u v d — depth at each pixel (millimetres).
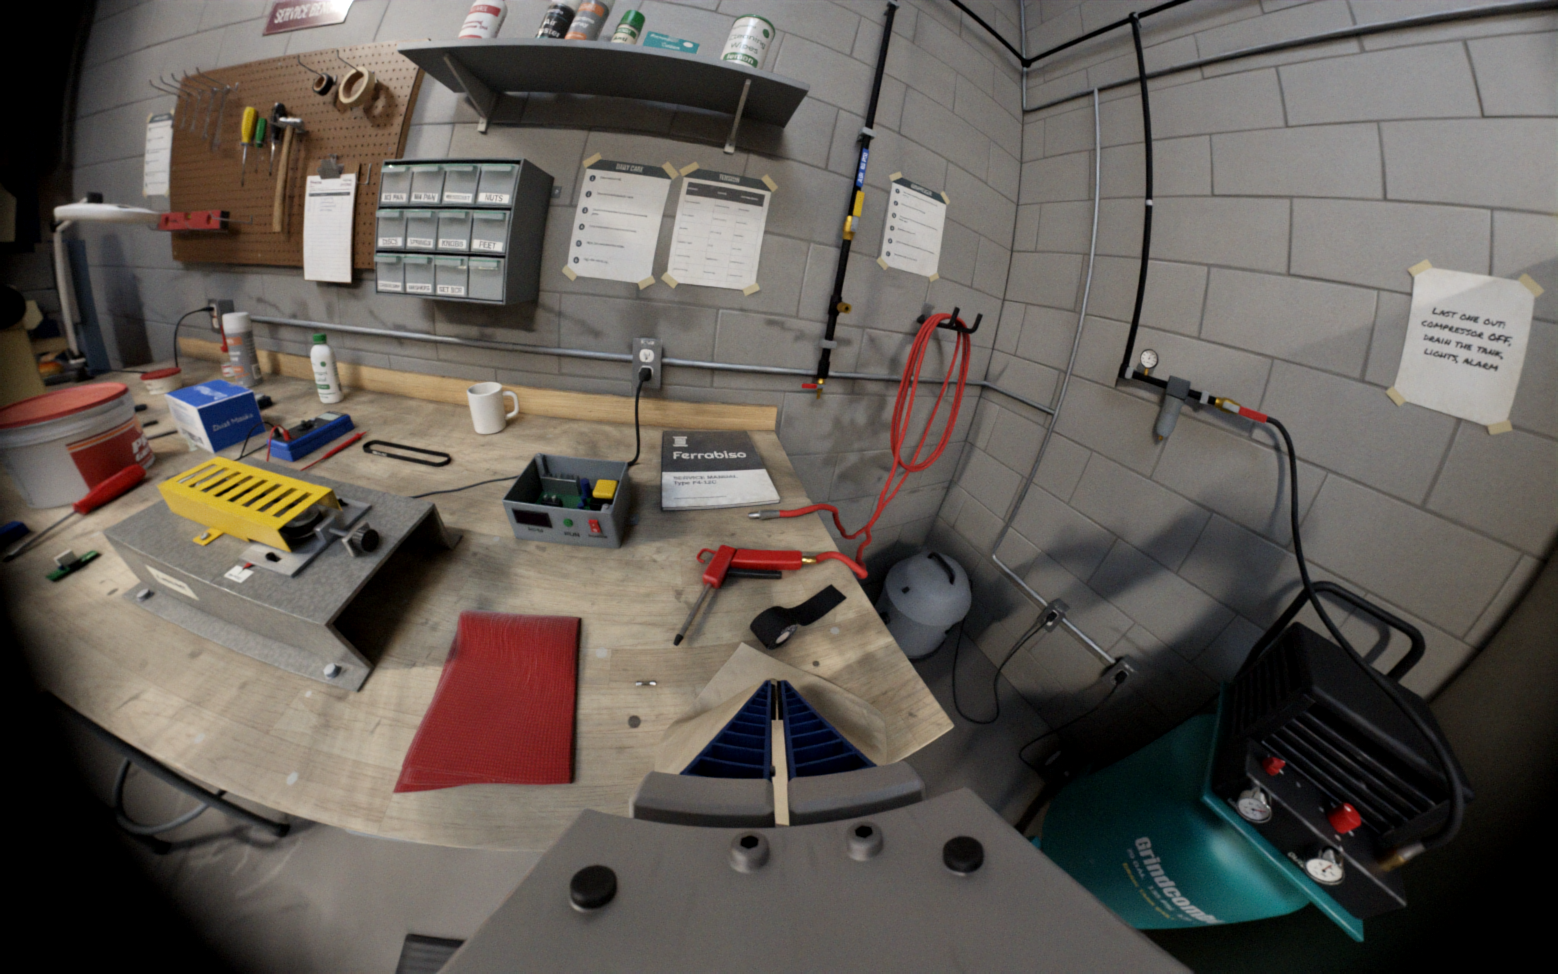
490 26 200
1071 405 811
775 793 73
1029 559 830
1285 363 256
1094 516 666
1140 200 581
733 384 769
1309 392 203
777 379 814
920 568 903
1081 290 797
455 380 422
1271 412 278
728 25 493
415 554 136
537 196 414
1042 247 933
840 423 931
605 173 509
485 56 205
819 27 576
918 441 1093
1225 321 393
